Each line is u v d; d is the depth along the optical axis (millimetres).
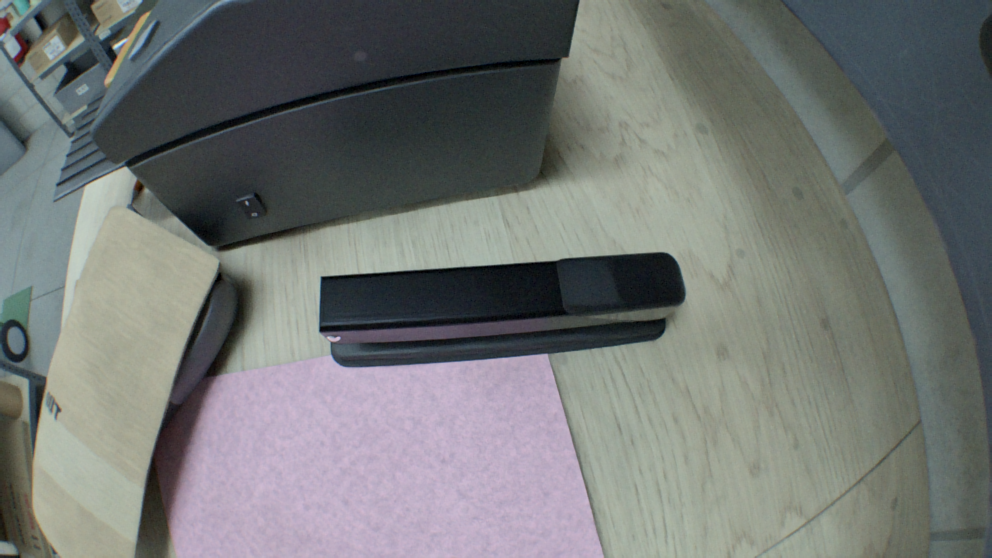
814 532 201
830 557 189
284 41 143
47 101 1460
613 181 305
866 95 95
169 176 187
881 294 277
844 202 314
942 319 218
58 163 1421
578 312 203
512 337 243
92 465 157
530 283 207
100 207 288
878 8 74
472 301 202
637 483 224
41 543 568
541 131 242
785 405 241
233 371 241
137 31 183
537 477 223
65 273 1176
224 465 213
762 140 334
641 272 212
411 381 243
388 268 274
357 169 234
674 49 377
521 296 204
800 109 363
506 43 175
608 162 312
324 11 137
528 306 202
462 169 259
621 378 250
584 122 327
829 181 322
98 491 154
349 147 216
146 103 139
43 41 931
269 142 194
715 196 305
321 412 233
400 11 147
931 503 196
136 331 195
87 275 196
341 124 198
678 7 415
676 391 247
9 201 1327
